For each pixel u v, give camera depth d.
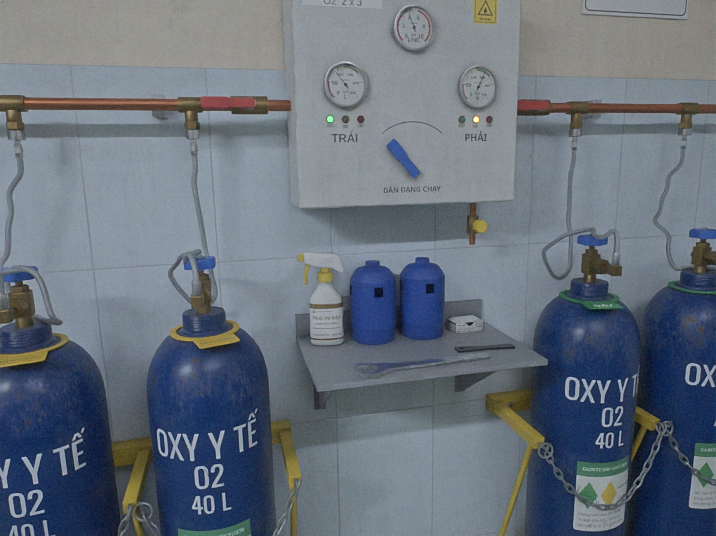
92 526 0.960
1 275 0.839
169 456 0.956
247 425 0.975
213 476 0.955
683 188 1.411
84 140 1.050
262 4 1.084
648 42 1.309
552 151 1.299
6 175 1.029
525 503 1.477
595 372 1.130
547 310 1.221
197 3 1.055
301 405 1.263
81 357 0.960
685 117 1.277
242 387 0.960
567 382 1.158
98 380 0.980
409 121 1.047
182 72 1.070
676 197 1.411
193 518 0.968
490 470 1.428
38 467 0.882
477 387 1.371
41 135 1.031
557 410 1.185
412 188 1.074
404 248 1.253
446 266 1.288
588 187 1.342
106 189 1.076
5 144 1.019
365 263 1.157
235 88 1.100
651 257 1.427
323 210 1.191
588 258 1.180
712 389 1.213
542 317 1.228
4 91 1.003
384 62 1.015
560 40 1.253
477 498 1.435
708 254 1.236
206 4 1.059
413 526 1.402
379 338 1.147
